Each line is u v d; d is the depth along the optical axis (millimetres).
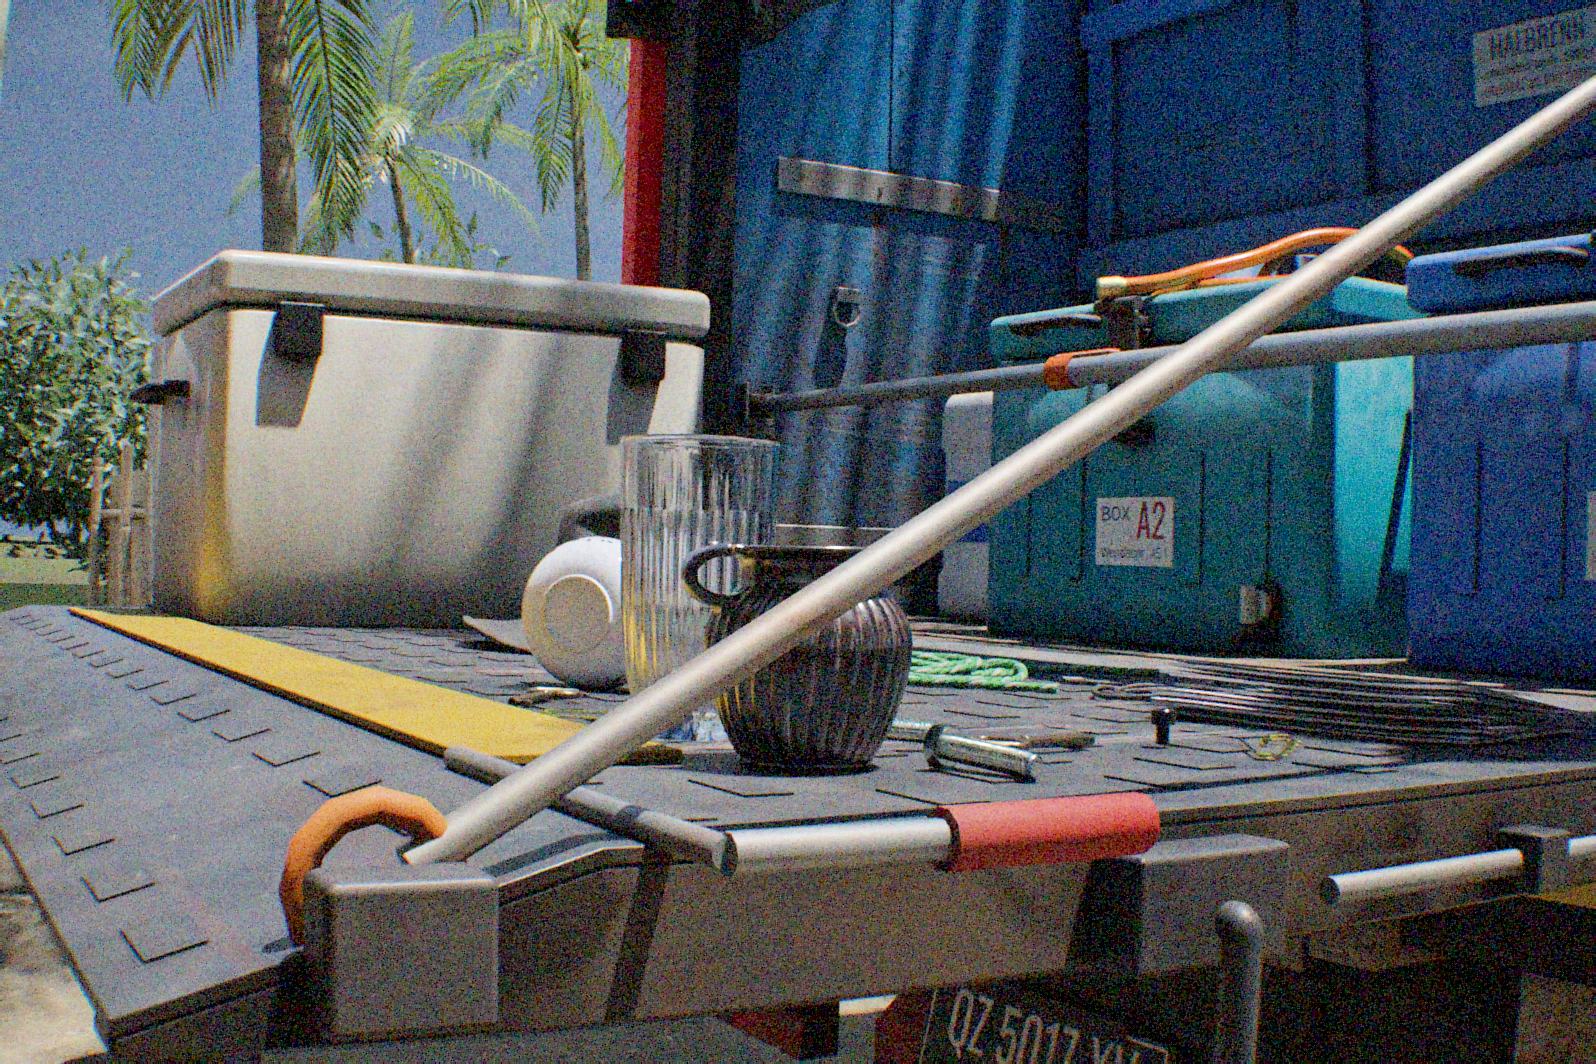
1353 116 2401
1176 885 657
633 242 2697
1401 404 1813
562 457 2005
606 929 577
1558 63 2101
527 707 1056
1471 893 789
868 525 2762
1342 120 2420
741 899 601
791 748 782
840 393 2414
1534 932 1171
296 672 1167
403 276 1912
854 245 2746
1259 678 1115
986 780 768
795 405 2520
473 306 1953
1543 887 775
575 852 577
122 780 861
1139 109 2834
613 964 578
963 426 2559
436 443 1933
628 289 2047
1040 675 1465
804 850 553
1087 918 674
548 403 1997
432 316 1942
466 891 524
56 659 1457
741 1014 2453
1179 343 1957
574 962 571
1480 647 1560
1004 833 586
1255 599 1800
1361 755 888
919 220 2805
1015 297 2897
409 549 1919
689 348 2081
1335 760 866
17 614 2016
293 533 1856
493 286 1963
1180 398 1941
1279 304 730
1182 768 829
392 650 1539
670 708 594
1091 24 2911
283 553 1851
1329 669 1609
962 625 2441
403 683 1114
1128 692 1221
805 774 782
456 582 1945
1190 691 1173
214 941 557
